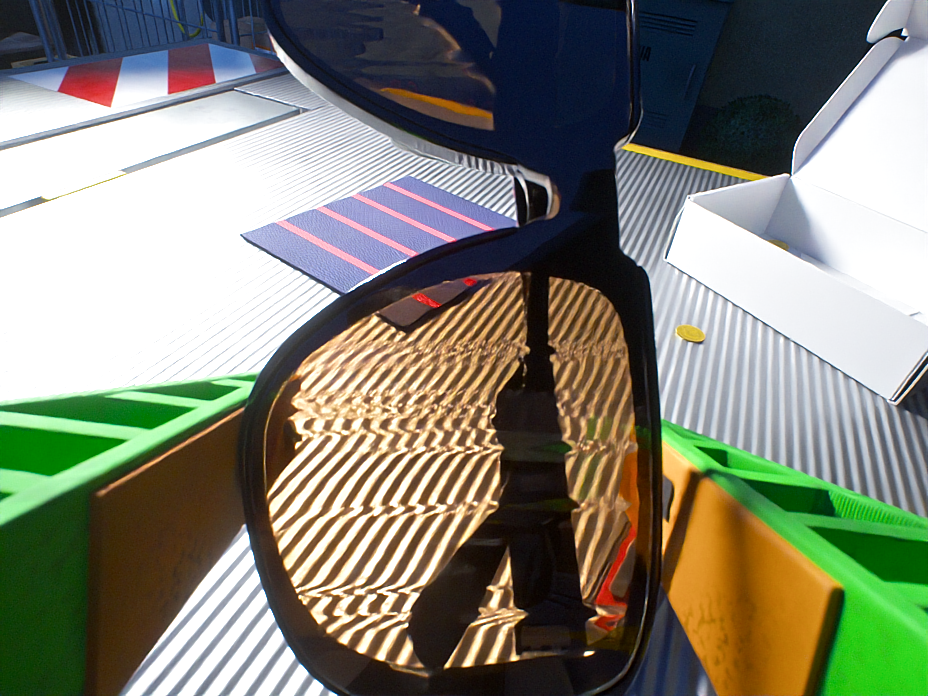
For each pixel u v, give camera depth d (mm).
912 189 502
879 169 522
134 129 650
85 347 359
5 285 399
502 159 77
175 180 558
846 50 2242
